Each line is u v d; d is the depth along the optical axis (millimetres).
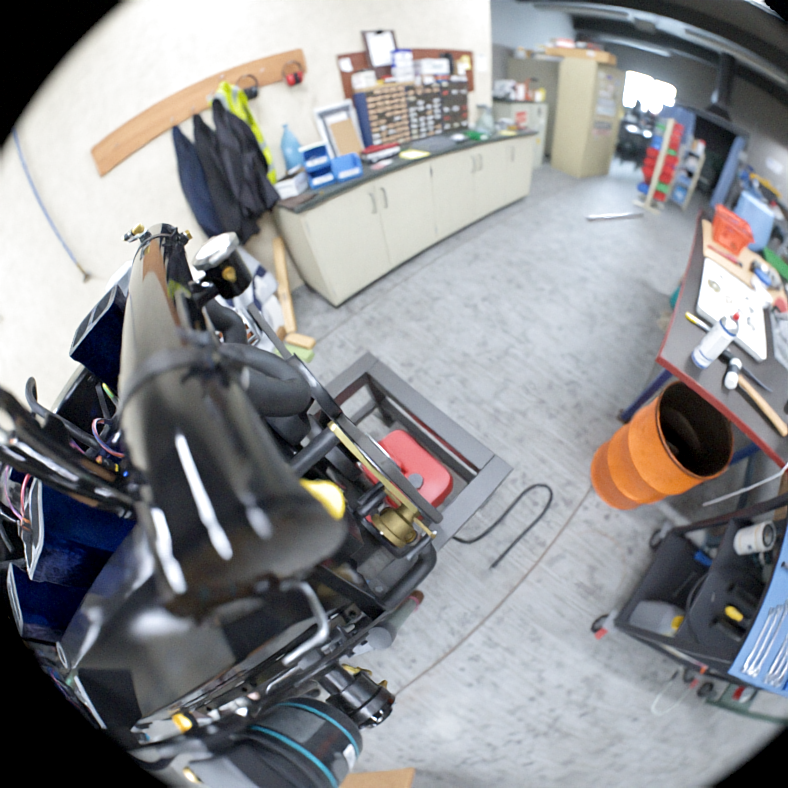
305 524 105
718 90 1700
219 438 114
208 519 79
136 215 890
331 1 672
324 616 192
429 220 2041
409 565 730
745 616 367
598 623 822
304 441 673
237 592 86
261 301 1761
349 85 1307
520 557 1082
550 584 999
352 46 1068
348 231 1604
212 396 133
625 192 3145
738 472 1106
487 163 2050
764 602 225
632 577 950
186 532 72
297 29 749
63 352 777
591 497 1193
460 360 1664
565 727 553
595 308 1845
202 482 92
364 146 1742
